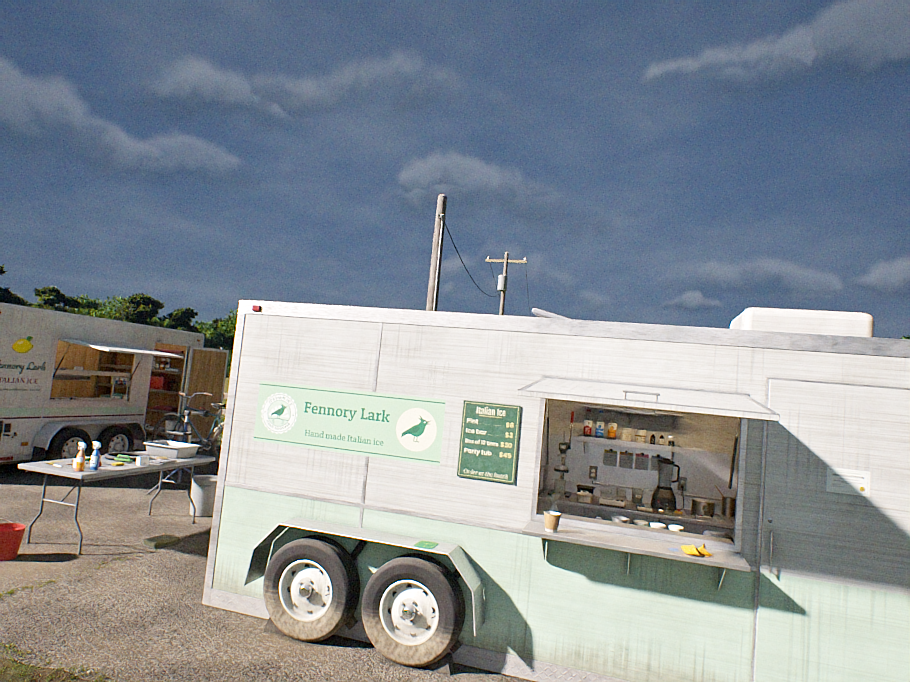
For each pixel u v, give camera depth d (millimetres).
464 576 3931
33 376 8760
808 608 3550
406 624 4052
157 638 4072
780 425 3690
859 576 3498
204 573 5401
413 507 4325
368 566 4373
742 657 3656
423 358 4419
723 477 5706
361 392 4521
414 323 4461
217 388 12224
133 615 4395
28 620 4157
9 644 3782
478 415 4249
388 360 4494
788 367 3748
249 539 4662
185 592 4920
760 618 3613
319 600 4255
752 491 3733
